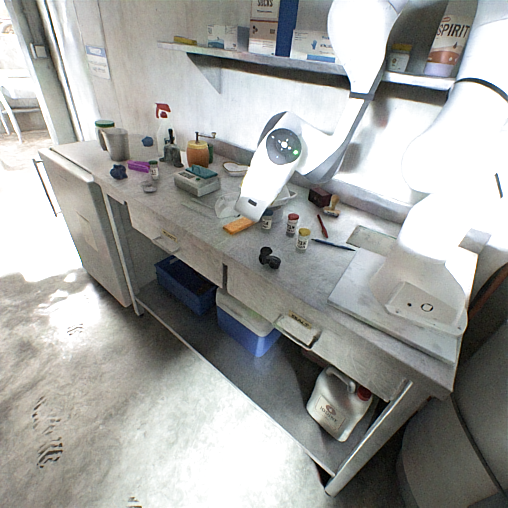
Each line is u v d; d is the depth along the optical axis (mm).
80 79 2027
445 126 433
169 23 1299
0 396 1235
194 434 1187
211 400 1306
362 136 977
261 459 1137
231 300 1220
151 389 1321
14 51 3780
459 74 446
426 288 583
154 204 960
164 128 1405
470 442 714
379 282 660
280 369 1253
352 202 1091
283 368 1258
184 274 1681
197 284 1623
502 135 452
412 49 793
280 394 1162
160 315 1433
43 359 1389
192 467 1095
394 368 567
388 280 630
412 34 779
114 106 1896
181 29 1270
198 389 1342
